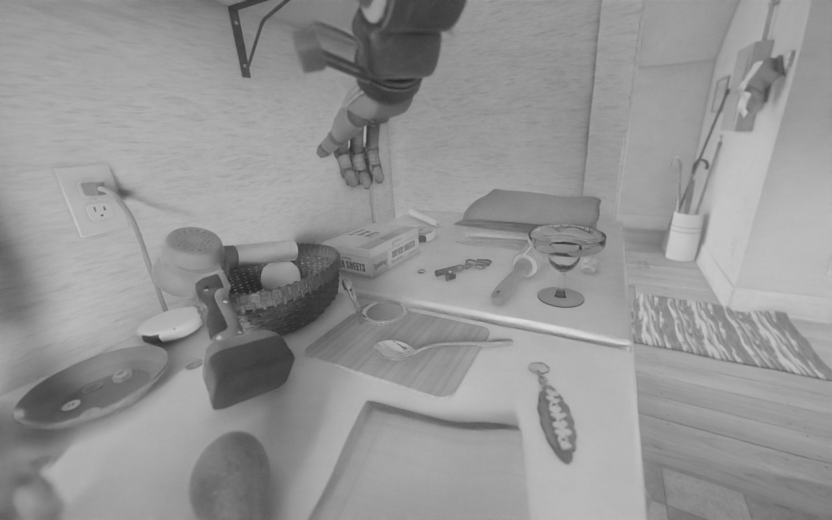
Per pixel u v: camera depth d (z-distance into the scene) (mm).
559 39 1000
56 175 544
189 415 385
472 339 491
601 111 994
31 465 122
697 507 1123
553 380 407
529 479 294
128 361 467
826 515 1064
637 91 3662
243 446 275
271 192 904
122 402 378
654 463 1272
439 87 1204
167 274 442
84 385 437
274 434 354
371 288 680
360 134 439
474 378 419
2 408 411
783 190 1965
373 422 354
